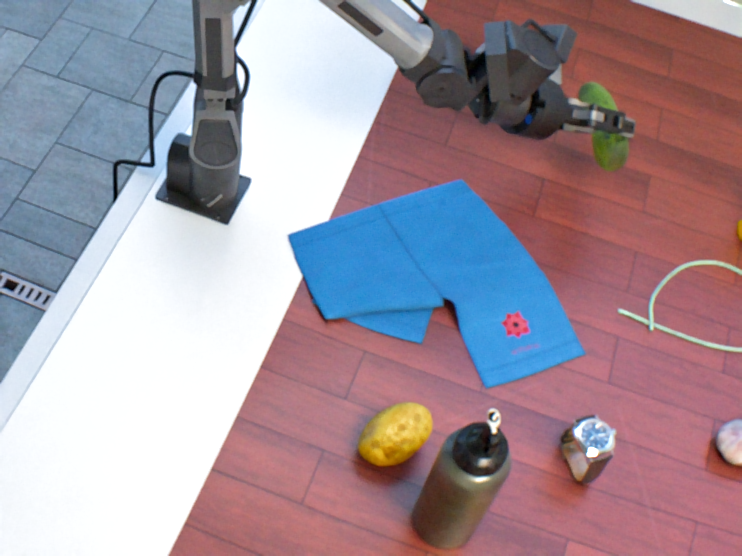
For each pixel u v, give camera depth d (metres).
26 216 2.406
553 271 1.367
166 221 1.419
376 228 1.411
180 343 1.295
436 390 1.251
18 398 1.243
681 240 1.400
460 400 1.242
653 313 1.321
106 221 1.421
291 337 1.301
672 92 1.592
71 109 2.627
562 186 1.464
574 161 1.495
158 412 1.231
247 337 1.301
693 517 1.129
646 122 1.548
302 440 1.208
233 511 1.149
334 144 1.513
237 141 1.321
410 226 1.414
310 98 1.573
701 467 1.172
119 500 1.157
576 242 1.399
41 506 1.150
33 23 2.831
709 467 1.171
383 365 1.275
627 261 1.377
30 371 1.268
